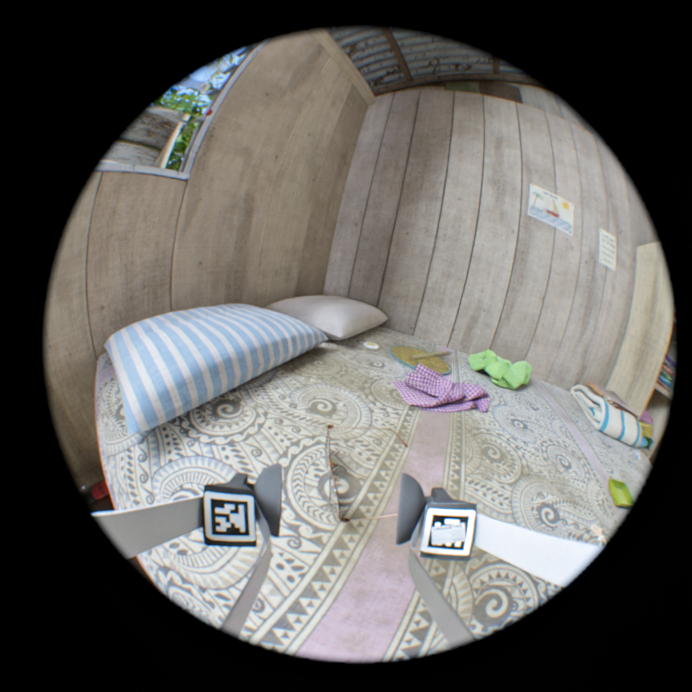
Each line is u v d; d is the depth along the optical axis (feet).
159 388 0.589
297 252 3.292
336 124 2.482
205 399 0.845
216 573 0.225
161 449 0.536
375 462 0.856
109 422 0.450
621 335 1.714
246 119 1.247
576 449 0.924
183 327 0.935
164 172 0.882
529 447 1.023
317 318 2.236
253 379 1.295
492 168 2.309
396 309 3.784
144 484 0.352
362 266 3.890
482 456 0.964
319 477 0.718
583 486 0.564
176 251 1.483
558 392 2.194
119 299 1.021
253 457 0.721
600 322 1.983
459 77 1.468
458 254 3.069
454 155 2.524
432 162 2.756
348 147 3.113
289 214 2.768
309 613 0.202
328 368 1.700
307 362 1.726
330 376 1.575
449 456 0.940
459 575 0.333
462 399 1.529
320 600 0.253
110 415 0.484
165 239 1.304
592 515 0.330
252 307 1.795
